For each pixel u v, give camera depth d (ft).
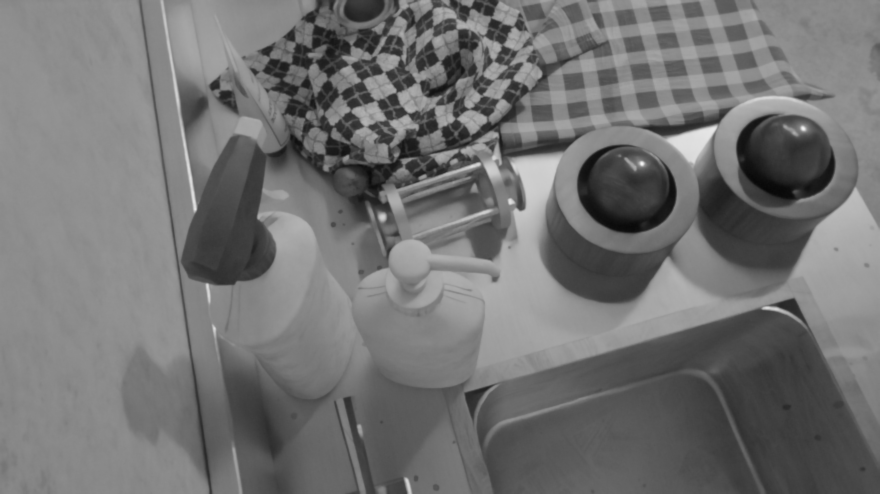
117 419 1.080
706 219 1.977
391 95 1.957
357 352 1.840
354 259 1.942
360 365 1.826
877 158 5.386
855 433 1.765
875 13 5.926
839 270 1.913
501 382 1.805
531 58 2.075
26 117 1.045
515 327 1.861
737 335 2.087
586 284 1.906
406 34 2.126
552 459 2.345
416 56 2.031
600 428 2.382
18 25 1.103
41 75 1.139
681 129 2.092
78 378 0.990
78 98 1.274
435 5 2.075
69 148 1.173
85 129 1.267
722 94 2.123
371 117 1.907
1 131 0.959
